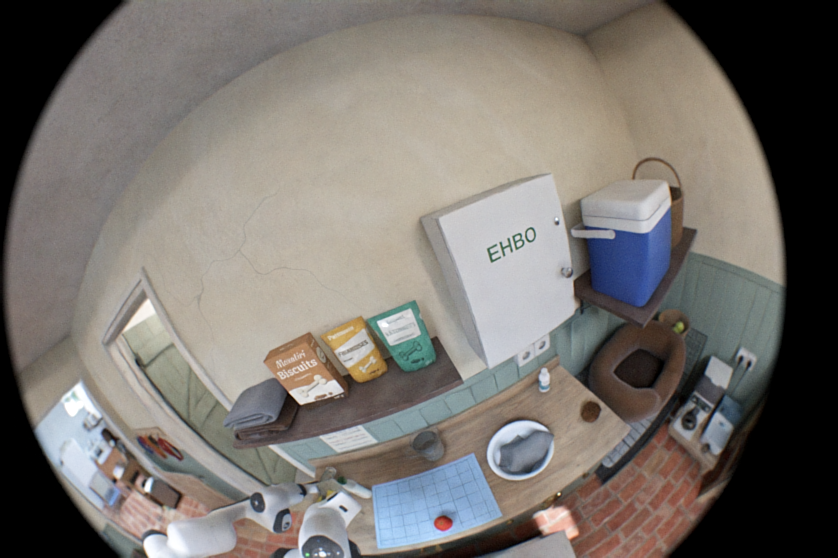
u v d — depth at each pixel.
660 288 0.381
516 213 0.457
